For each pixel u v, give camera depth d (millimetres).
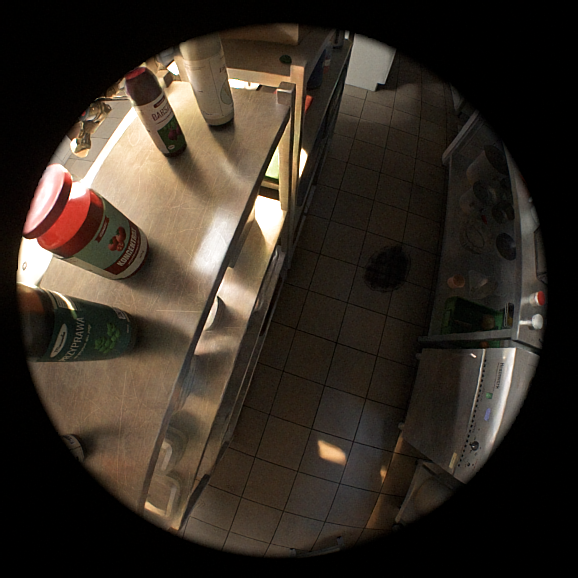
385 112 2139
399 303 1712
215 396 687
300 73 434
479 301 1527
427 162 1999
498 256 1602
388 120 2113
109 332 267
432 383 1268
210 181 391
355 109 2143
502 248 1613
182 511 606
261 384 1596
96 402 312
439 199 1910
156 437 303
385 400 1563
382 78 2039
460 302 1473
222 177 392
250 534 1360
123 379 320
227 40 497
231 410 1045
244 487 1443
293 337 1666
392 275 1759
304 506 1410
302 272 1771
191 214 377
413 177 1960
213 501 1417
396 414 1540
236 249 707
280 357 1635
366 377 1600
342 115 2122
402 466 1458
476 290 1542
